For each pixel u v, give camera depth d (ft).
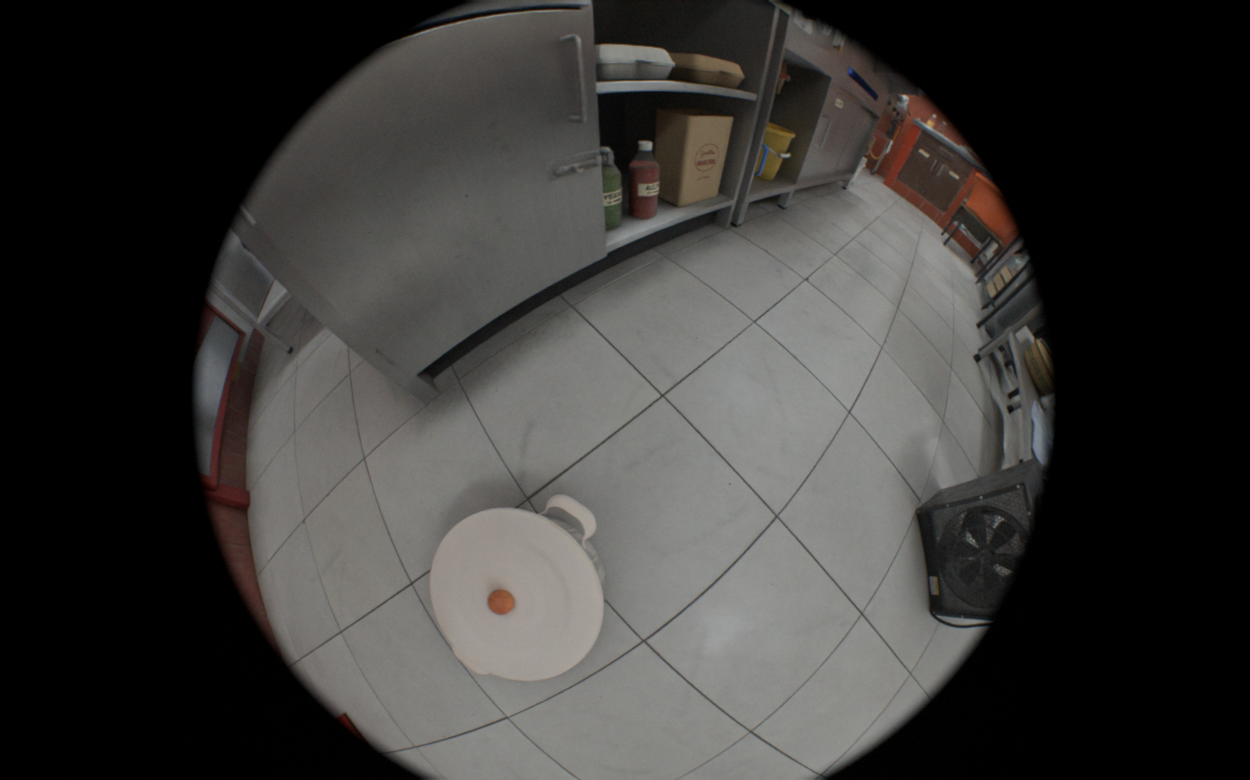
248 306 2.020
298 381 1.933
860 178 4.981
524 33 0.435
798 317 2.105
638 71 0.913
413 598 1.192
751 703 0.918
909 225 3.756
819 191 3.674
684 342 1.971
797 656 1.032
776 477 1.543
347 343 1.025
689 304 2.137
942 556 0.995
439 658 1.028
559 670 0.774
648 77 0.981
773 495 1.496
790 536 1.380
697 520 1.455
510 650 0.806
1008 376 1.903
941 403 1.725
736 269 2.355
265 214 0.321
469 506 1.482
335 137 0.356
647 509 1.489
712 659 1.089
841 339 2.015
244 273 1.876
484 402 1.783
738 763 0.681
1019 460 1.299
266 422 1.697
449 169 0.795
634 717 0.928
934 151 2.994
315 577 1.111
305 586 1.049
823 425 1.678
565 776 0.672
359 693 0.732
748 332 2.018
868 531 1.333
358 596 1.127
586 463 1.607
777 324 2.061
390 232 0.818
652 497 1.518
